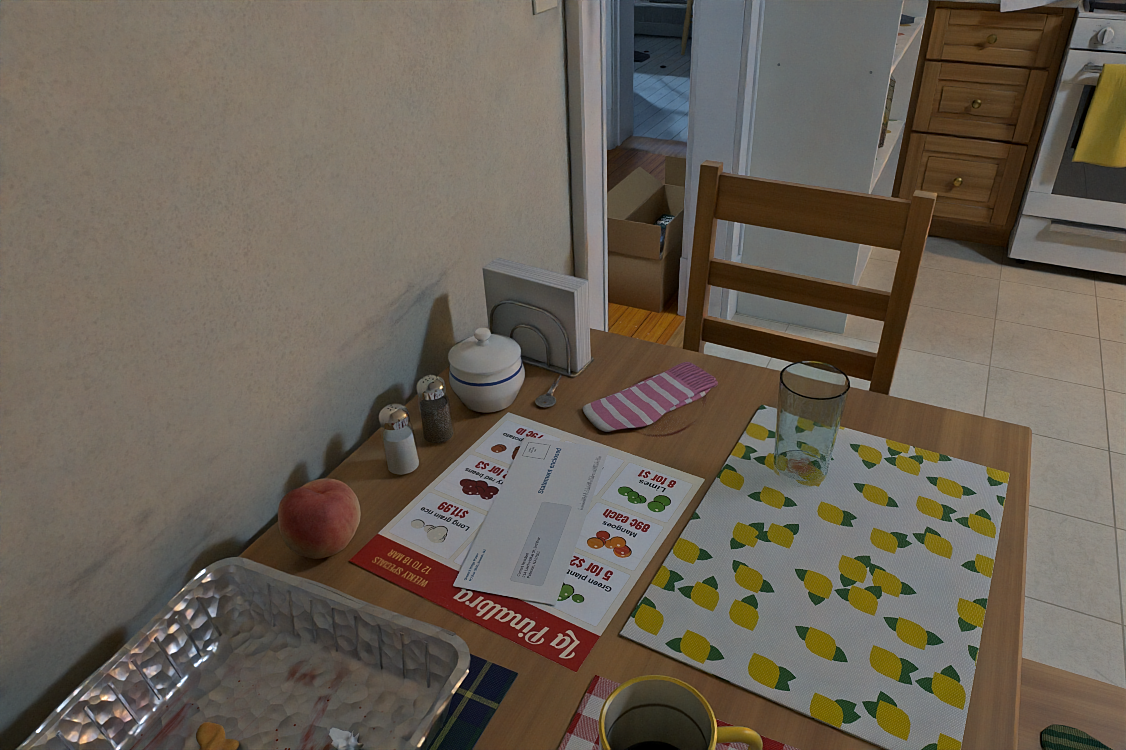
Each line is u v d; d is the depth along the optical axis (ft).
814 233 4.238
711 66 7.294
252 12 2.421
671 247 8.734
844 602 2.469
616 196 9.731
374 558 2.693
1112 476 6.493
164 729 2.170
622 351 3.725
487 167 3.812
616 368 3.609
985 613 2.426
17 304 1.991
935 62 9.084
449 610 2.505
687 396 3.373
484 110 3.678
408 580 2.610
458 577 2.608
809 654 2.318
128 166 2.175
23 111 1.899
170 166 2.292
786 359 4.619
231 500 2.807
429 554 2.701
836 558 2.619
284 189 2.702
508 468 3.056
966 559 2.595
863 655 2.308
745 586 2.535
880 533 2.704
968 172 9.531
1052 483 6.450
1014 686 2.216
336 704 2.221
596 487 2.953
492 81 3.682
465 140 3.597
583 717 2.176
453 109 3.461
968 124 9.257
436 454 3.146
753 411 3.311
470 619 2.473
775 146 7.742
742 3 6.894
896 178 9.998
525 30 3.836
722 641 2.366
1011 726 2.117
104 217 2.147
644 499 2.891
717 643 2.360
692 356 3.671
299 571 2.661
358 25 2.835
